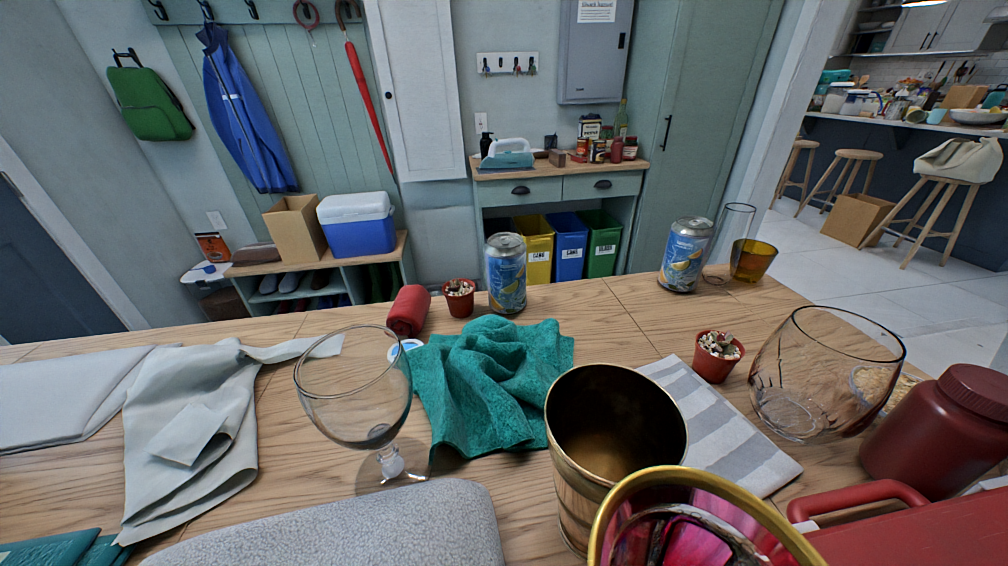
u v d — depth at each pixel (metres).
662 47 1.586
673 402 0.222
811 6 1.389
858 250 2.755
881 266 2.533
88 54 1.549
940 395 0.273
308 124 1.824
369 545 0.238
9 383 0.452
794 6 1.469
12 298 1.215
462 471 0.342
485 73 1.847
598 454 0.294
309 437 0.379
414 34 1.610
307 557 0.241
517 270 0.511
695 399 0.403
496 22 1.737
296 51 1.655
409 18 1.575
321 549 0.244
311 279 2.111
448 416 0.346
